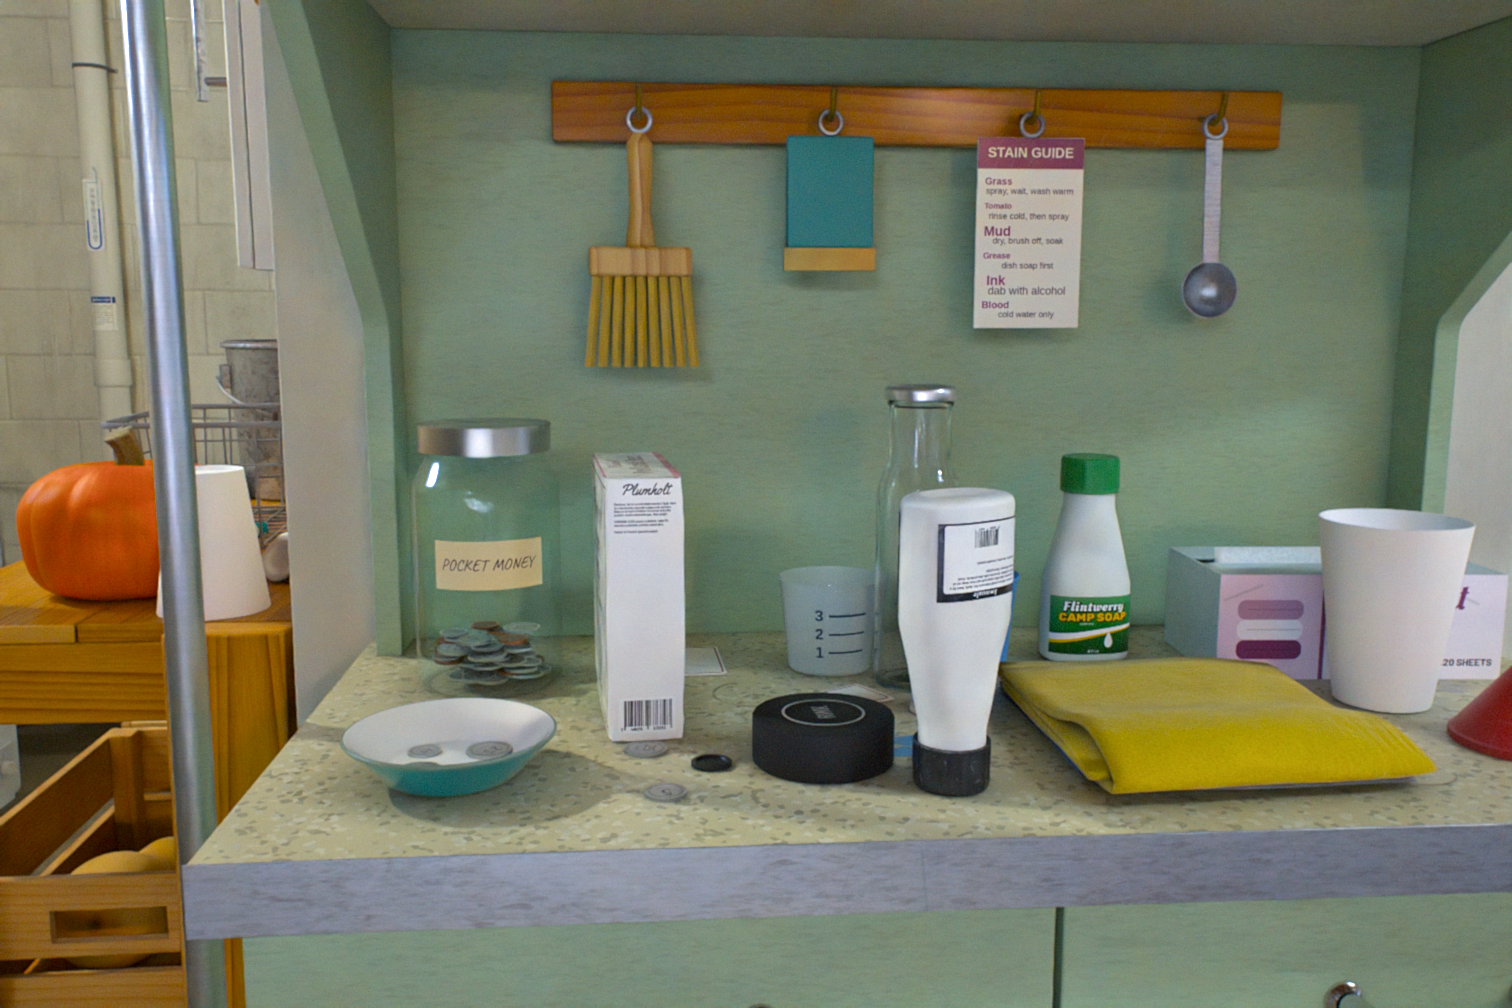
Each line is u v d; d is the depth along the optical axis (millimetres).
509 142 893
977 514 611
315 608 945
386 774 617
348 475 932
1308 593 832
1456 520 784
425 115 886
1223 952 631
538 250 905
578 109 878
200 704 761
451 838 584
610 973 606
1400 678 761
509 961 601
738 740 717
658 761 684
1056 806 623
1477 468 1003
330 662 951
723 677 841
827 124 893
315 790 642
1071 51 915
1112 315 946
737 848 574
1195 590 876
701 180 907
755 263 919
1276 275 952
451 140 890
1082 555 865
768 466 942
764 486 944
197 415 4031
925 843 581
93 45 3770
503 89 888
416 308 904
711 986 611
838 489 948
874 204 920
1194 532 976
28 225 3909
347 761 683
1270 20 852
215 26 3870
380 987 598
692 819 606
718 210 912
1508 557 1016
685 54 894
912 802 627
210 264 3968
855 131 896
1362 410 973
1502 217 849
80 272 3941
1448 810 620
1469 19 852
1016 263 893
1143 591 980
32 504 1041
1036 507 963
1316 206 947
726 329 924
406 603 910
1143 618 983
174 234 723
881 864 581
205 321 3995
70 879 1028
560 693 805
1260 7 816
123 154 3901
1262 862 596
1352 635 771
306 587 942
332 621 947
